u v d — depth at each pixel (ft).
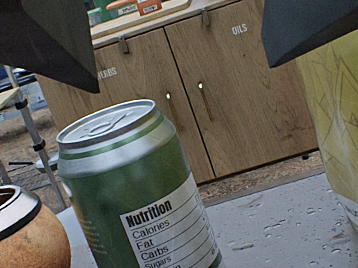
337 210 1.478
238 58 6.951
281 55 0.524
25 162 12.412
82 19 0.489
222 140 7.237
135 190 1.111
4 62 0.399
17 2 0.302
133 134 1.111
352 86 1.054
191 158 7.318
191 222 1.171
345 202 1.276
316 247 1.361
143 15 7.311
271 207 1.604
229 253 1.461
